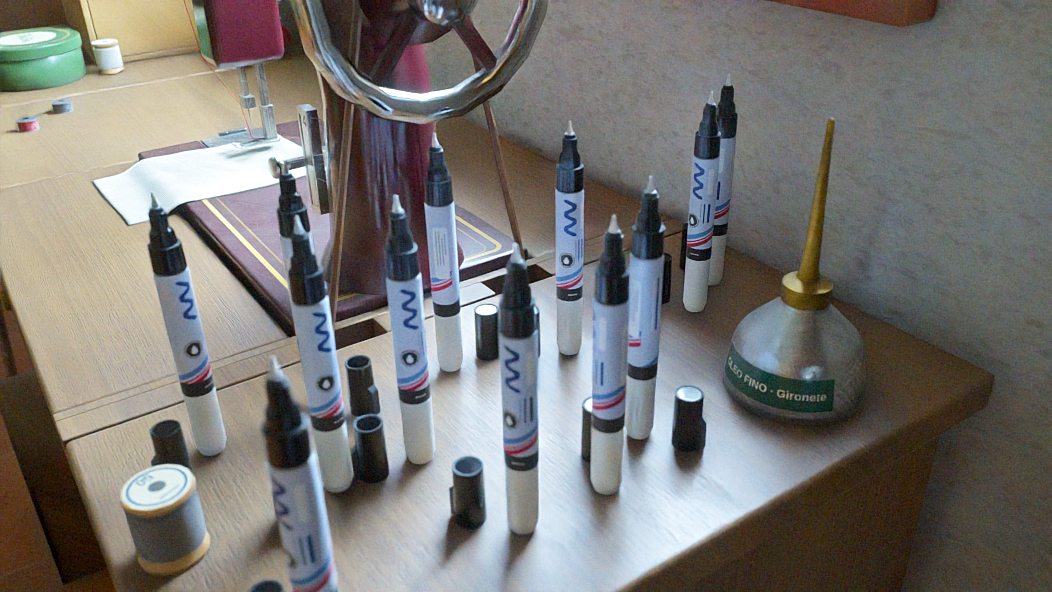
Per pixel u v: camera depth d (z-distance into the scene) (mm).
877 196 557
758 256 658
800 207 611
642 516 406
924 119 516
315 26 434
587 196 732
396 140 544
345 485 423
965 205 510
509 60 505
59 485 1332
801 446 448
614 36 720
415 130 549
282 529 296
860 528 495
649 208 396
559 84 801
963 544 579
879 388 490
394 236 383
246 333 553
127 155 839
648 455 444
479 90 501
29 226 701
